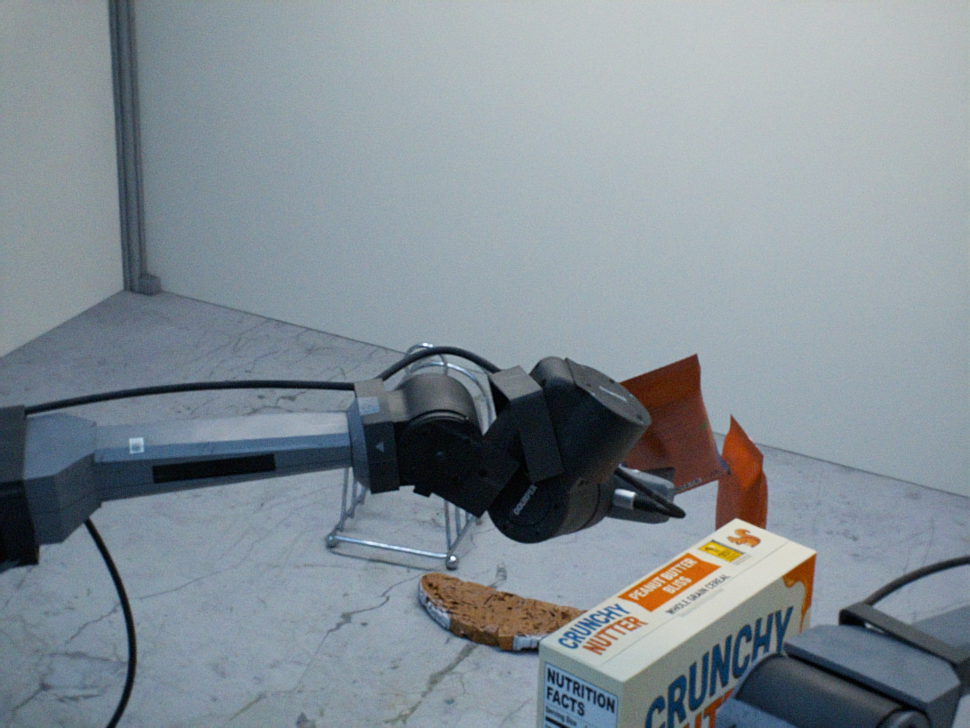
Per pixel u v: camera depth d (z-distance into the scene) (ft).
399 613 6.258
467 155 7.378
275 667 5.997
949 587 6.448
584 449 4.356
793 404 7.122
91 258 8.046
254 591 6.349
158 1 7.769
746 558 4.600
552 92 7.129
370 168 7.591
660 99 6.948
